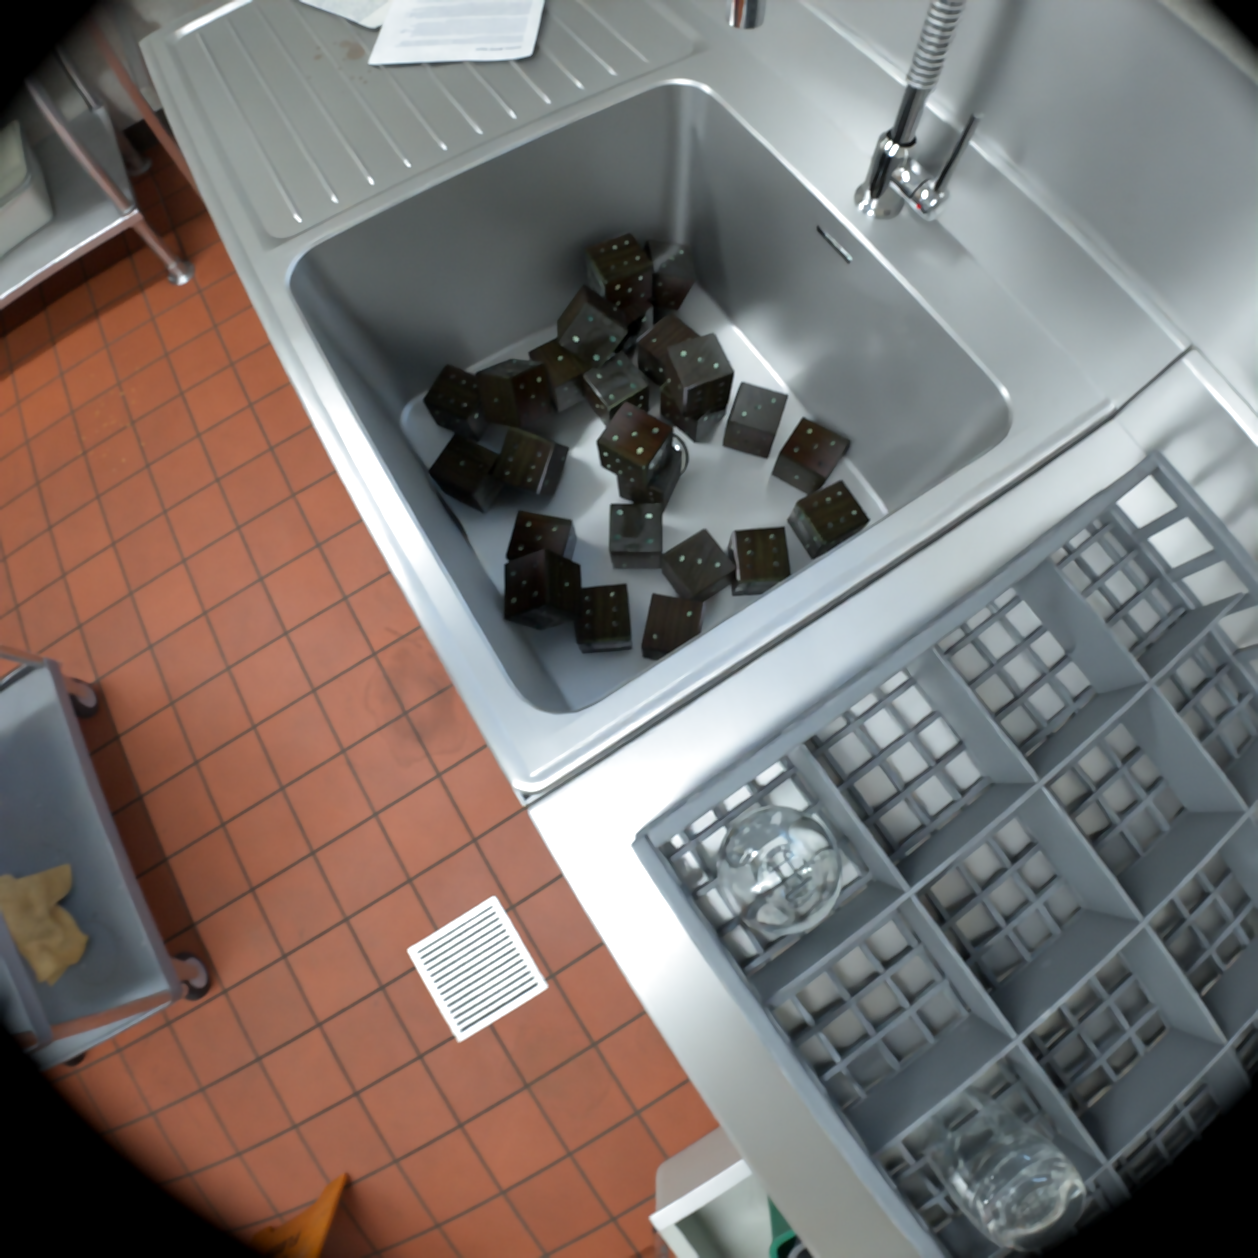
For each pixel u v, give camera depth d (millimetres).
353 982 1263
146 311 1762
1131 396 600
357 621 1487
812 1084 377
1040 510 593
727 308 1004
